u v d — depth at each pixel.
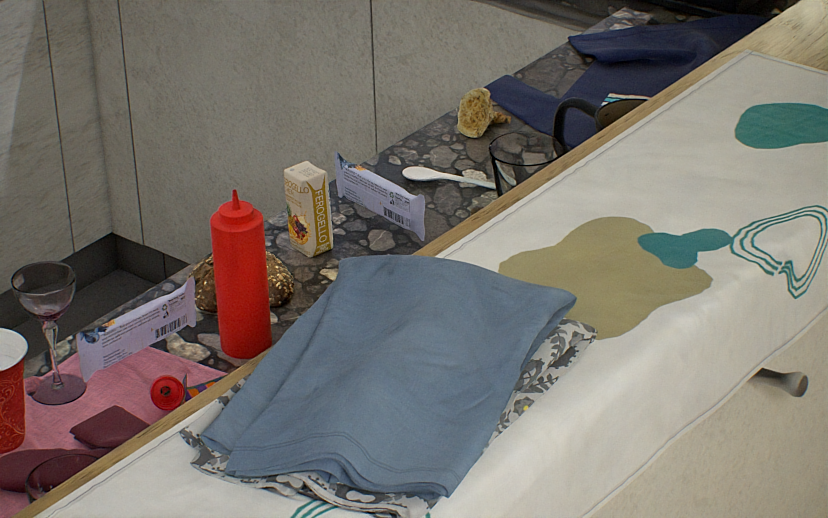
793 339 1.951
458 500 1.571
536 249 1.888
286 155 3.654
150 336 2.246
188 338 2.281
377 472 1.570
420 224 2.439
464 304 1.749
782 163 2.014
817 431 2.148
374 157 2.633
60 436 2.127
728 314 1.824
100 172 3.995
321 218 2.402
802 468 2.146
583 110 2.413
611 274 1.847
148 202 3.961
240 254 2.176
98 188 4.004
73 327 4.007
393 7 3.341
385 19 3.363
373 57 3.422
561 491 1.679
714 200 1.956
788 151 2.035
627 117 2.110
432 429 1.619
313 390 1.666
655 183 1.988
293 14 3.495
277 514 1.563
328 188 2.400
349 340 1.731
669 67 2.823
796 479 2.142
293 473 1.573
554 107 2.730
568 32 3.132
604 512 1.821
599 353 1.736
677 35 2.905
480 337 1.718
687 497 1.947
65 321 4.026
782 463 2.101
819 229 1.926
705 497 1.979
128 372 2.225
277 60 3.567
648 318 1.780
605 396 1.695
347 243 2.449
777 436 2.070
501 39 3.223
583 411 1.675
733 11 2.933
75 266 4.094
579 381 1.700
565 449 1.663
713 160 2.023
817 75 2.179
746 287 1.840
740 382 1.889
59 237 3.960
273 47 3.560
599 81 2.792
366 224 2.487
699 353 1.802
